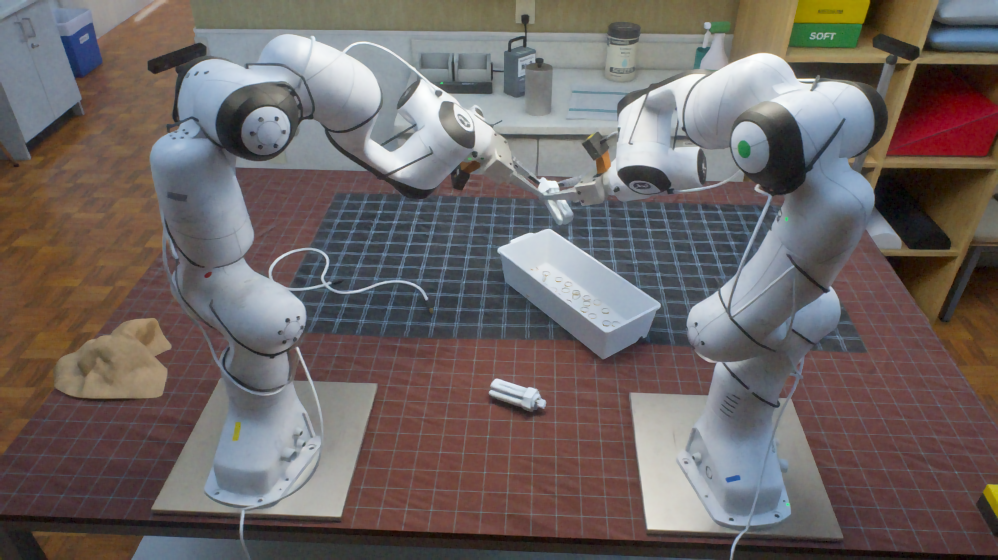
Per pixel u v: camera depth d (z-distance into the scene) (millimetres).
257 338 1101
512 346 1624
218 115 945
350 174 2278
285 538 1279
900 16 2319
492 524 1247
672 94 1198
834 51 2284
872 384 1539
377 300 1753
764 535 1224
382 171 1263
